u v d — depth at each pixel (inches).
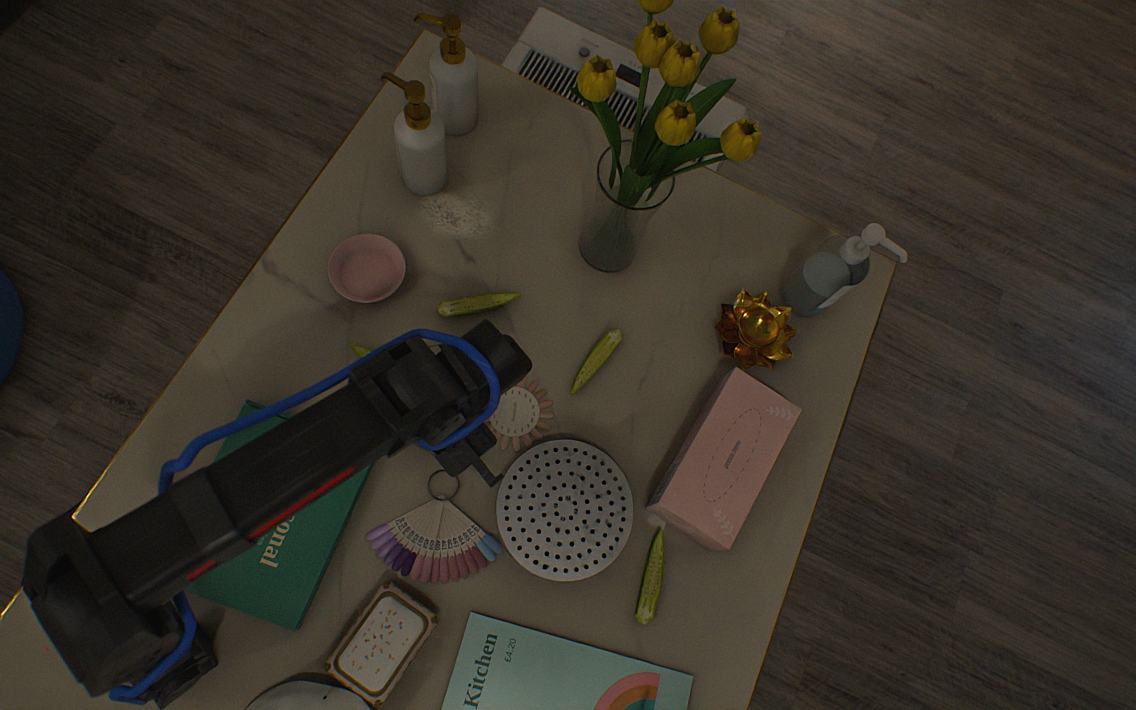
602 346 37.20
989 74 89.33
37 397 61.77
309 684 29.99
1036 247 81.93
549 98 42.18
